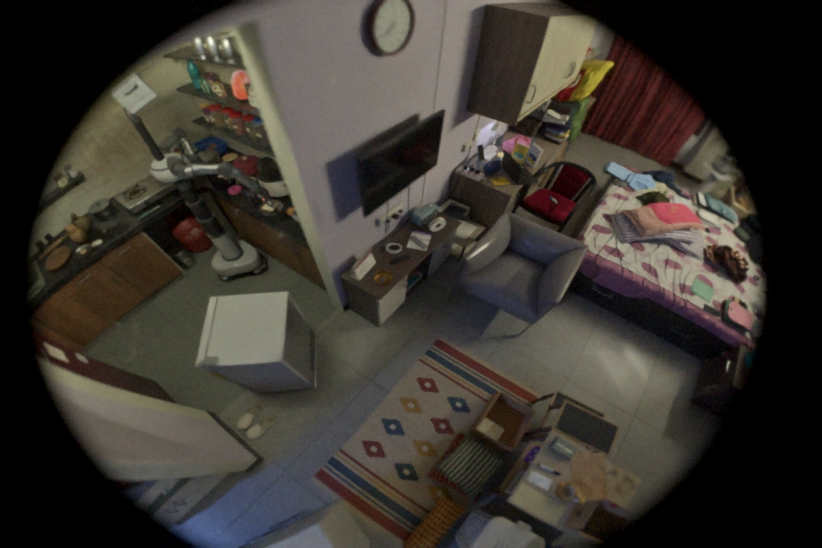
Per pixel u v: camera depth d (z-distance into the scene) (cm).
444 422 217.1
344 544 131.2
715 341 218.3
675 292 227.4
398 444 208.1
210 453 147.3
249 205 227.1
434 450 206.0
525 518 179.9
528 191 328.5
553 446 163.9
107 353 239.2
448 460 189.9
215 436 176.1
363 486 191.9
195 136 263.7
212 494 184.1
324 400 225.1
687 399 223.4
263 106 108.8
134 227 214.2
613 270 240.4
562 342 254.5
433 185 253.8
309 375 213.1
